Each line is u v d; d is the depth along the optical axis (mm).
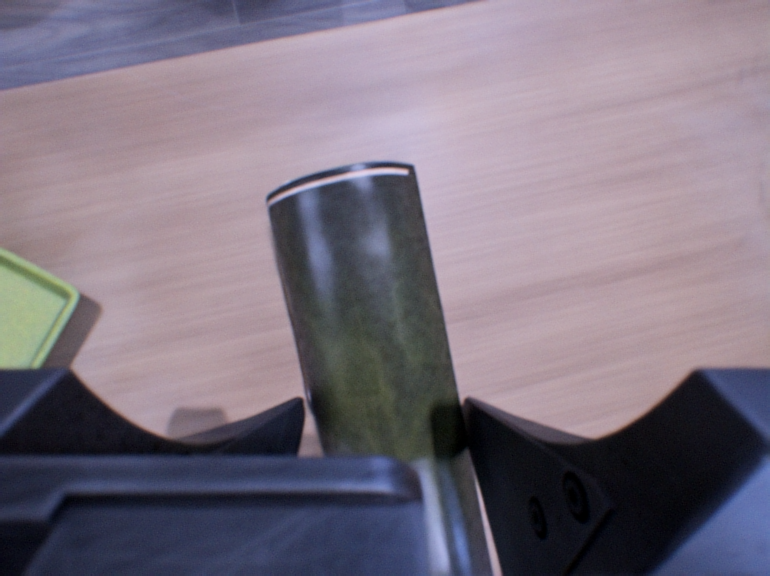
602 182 174
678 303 180
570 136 171
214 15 997
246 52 159
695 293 180
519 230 172
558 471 74
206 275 163
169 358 164
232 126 160
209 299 163
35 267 138
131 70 156
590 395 179
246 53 159
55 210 157
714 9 173
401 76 164
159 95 157
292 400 137
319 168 164
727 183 178
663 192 176
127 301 161
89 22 975
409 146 166
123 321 161
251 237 163
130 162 158
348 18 1023
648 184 175
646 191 175
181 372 164
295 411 136
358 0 1022
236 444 87
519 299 174
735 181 178
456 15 164
